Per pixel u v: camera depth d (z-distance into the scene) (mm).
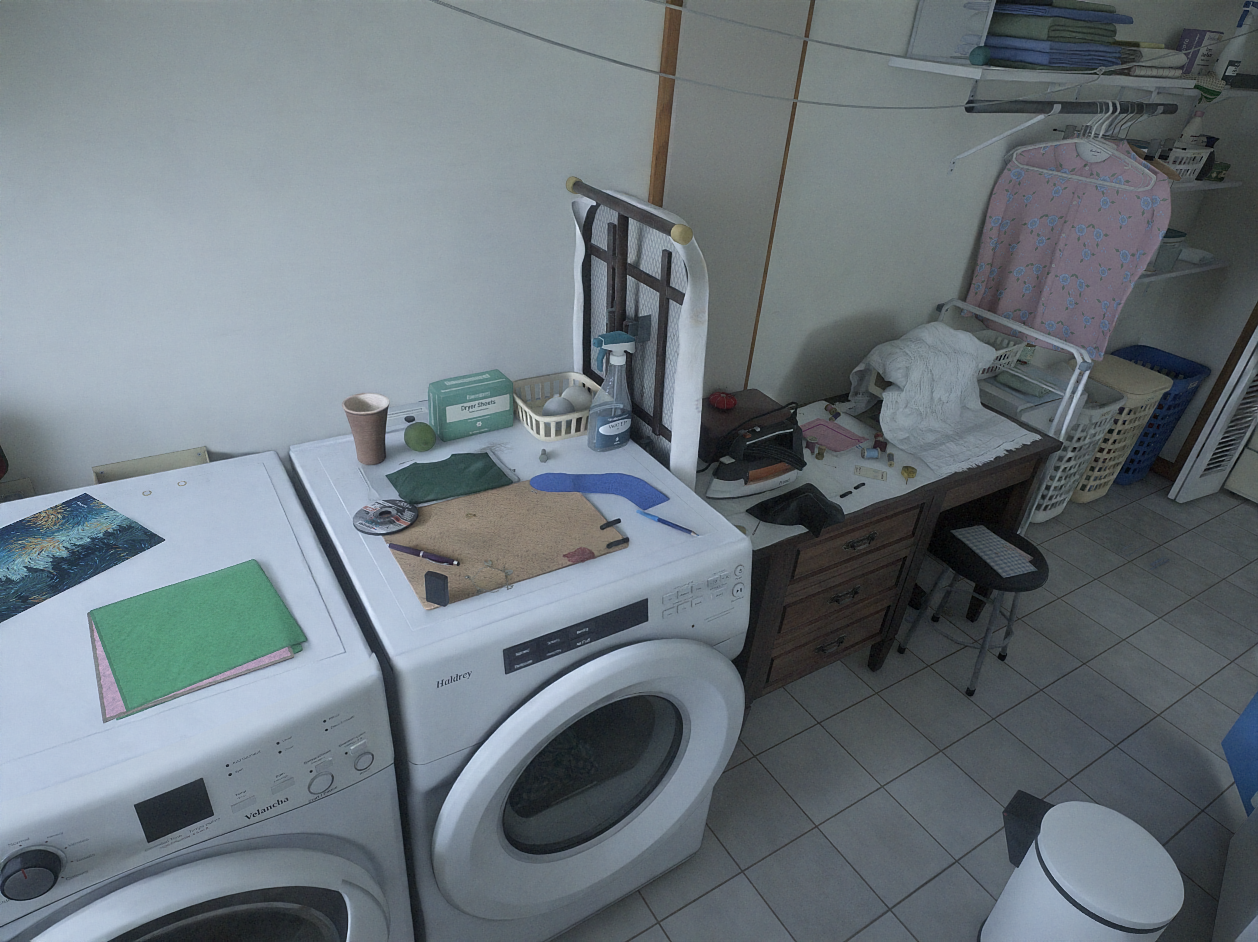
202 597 1207
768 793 2131
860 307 2582
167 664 1088
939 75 2270
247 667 1096
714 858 1957
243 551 1316
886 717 2397
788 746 2272
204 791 994
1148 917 1462
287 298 1602
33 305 1379
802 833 2037
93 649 1102
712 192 1998
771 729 2321
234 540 1339
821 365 2619
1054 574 3100
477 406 1693
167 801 970
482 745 1244
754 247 2163
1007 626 2583
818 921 1843
